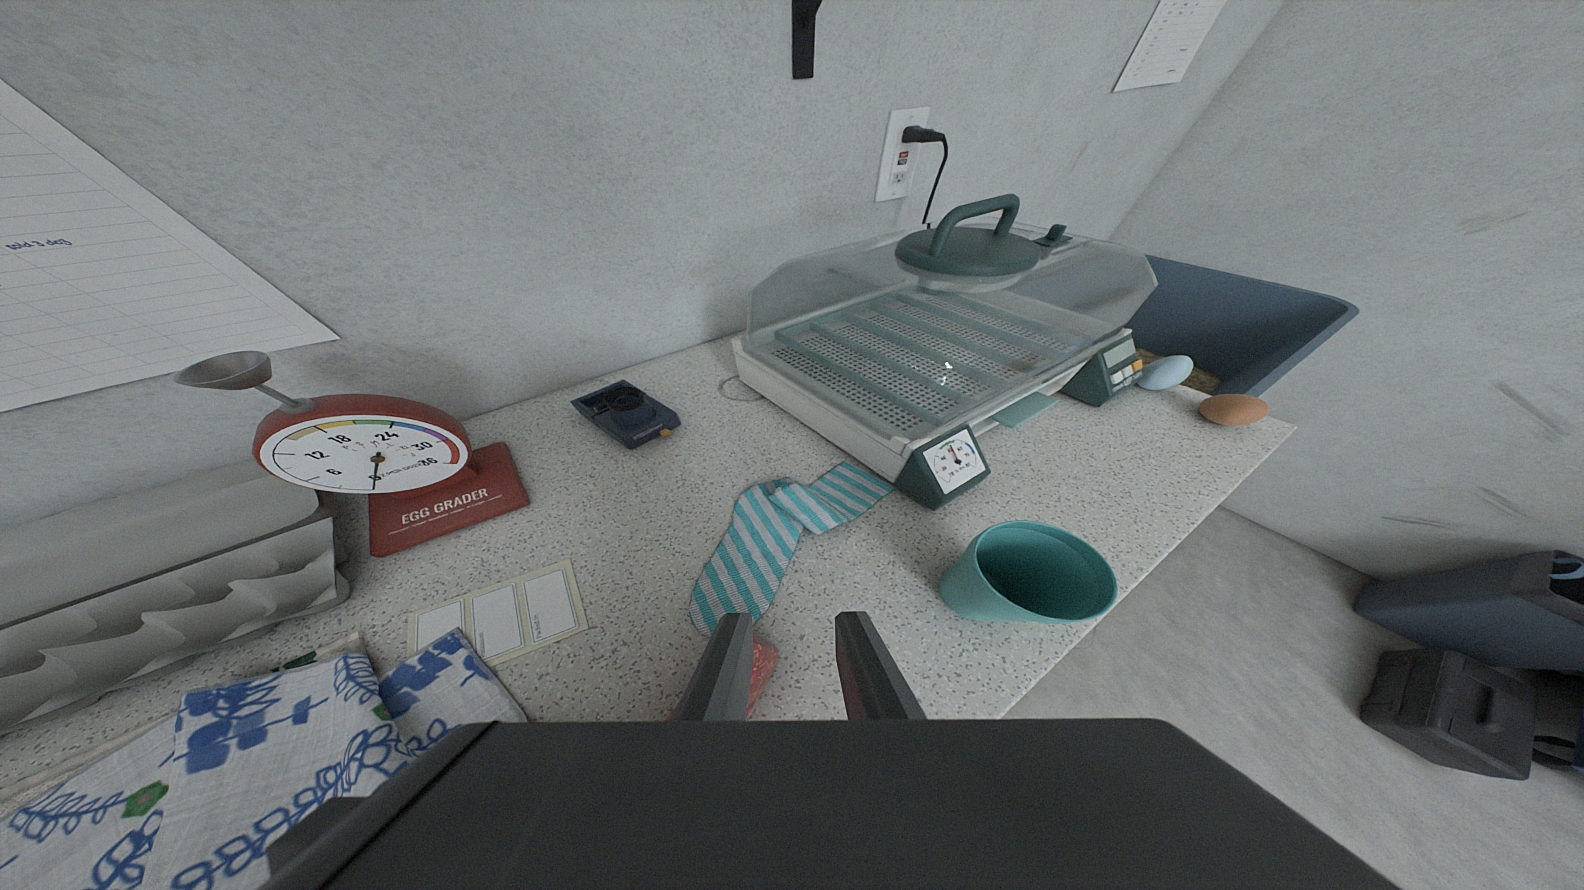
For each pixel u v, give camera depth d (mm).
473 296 381
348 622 303
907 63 432
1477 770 793
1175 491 373
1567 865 747
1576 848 762
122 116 221
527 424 461
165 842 207
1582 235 648
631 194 386
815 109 417
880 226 598
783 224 504
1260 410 397
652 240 431
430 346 394
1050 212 830
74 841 217
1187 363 437
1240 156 848
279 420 271
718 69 348
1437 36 633
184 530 343
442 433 330
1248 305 942
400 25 246
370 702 250
